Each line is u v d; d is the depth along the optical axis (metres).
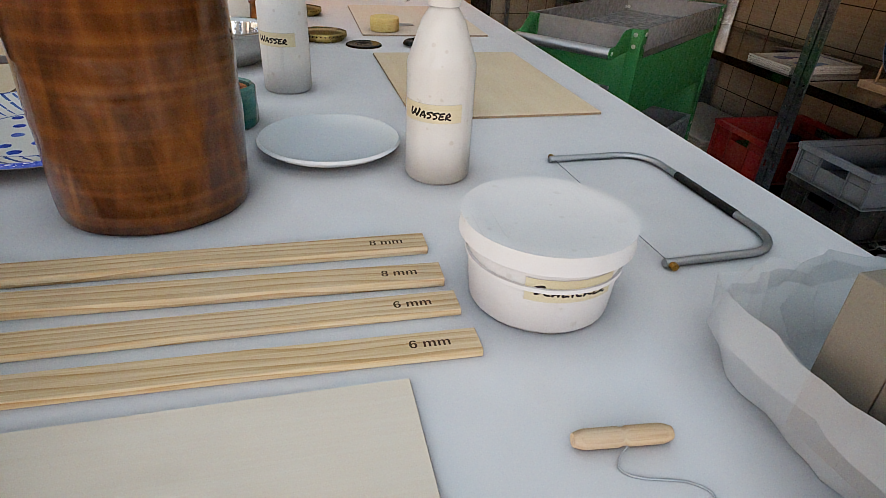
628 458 0.331
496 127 0.811
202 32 0.471
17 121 0.711
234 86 0.527
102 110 0.450
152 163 0.482
